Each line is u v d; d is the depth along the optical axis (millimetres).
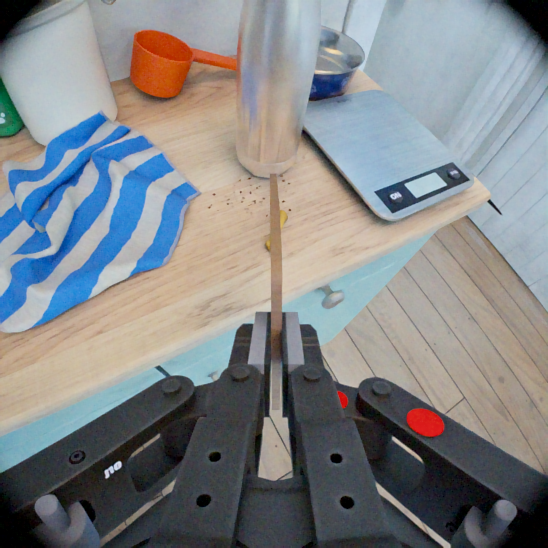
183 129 389
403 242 353
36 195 293
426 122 1519
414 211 337
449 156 390
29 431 323
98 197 324
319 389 83
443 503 63
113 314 269
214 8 413
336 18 516
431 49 1315
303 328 121
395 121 412
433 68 1353
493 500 53
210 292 288
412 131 406
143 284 285
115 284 282
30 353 244
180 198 321
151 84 379
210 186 348
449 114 1388
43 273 265
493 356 1194
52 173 320
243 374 86
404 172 364
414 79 1470
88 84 316
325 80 412
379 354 1155
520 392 1131
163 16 390
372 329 1200
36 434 344
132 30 386
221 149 378
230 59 432
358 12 507
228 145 382
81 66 296
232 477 54
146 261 285
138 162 344
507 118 1156
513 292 1353
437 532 65
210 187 347
